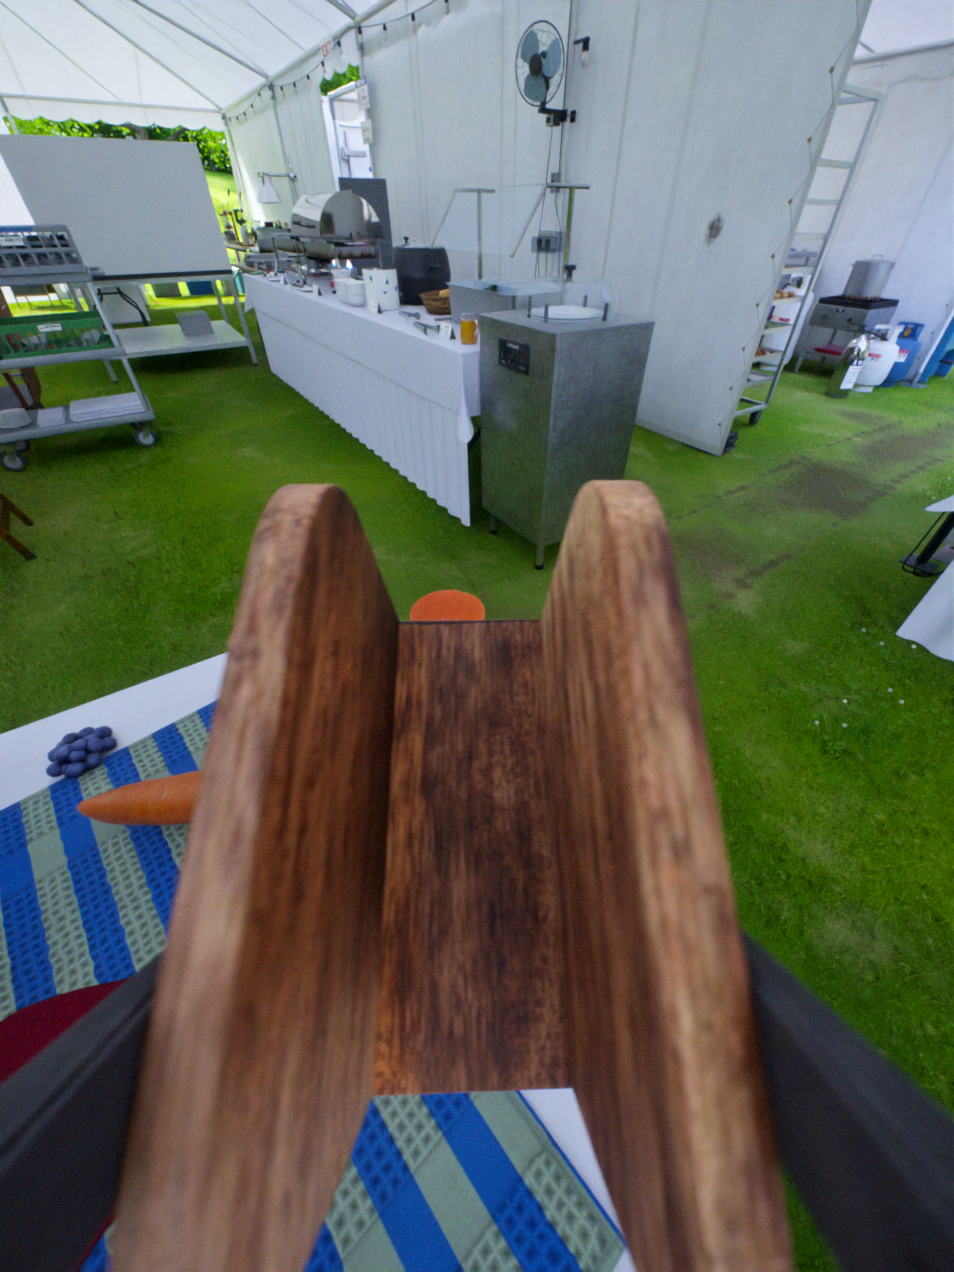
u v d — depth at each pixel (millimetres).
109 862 370
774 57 2016
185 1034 66
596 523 116
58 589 1910
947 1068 845
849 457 2986
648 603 95
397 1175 250
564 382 1516
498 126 3367
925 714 1440
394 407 2456
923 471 2831
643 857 85
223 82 6681
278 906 85
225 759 81
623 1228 99
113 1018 64
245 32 5066
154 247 3841
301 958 95
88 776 426
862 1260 52
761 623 1769
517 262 3703
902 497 2567
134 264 3836
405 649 215
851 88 2192
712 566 2053
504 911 176
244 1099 71
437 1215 239
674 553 2129
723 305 2570
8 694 1494
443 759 197
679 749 85
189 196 3780
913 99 3664
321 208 2737
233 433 3233
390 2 3702
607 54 2574
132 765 435
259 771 81
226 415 3546
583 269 3226
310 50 4895
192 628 1720
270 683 87
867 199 4095
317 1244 232
